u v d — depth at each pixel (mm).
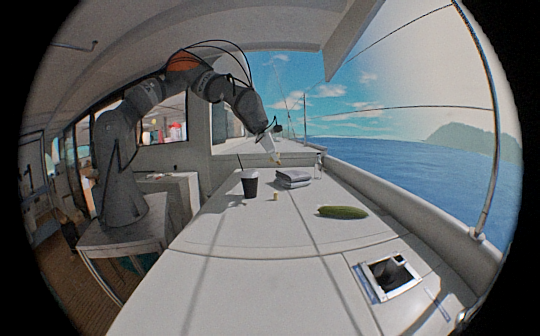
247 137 3564
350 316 161
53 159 1312
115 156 370
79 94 713
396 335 80
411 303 128
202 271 287
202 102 1258
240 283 264
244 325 166
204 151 1354
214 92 544
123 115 401
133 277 887
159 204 601
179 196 1078
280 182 886
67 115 893
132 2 221
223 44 1018
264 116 602
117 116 359
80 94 730
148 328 104
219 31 817
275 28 844
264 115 604
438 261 183
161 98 529
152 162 1377
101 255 244
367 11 390
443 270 148
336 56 888
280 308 204
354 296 203
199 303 200
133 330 80
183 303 190
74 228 744
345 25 634
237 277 281
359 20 485
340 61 877
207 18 636
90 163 2611
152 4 326
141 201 495
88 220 1469
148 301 164
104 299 433
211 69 557
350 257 316
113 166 369
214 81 540
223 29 801
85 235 246
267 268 310
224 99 539
